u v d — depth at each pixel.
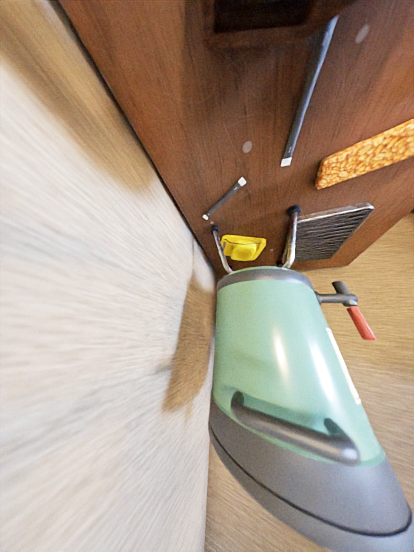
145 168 0.199
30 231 0.085
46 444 0.082
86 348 0.106
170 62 0.125
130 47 0.121
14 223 0.080
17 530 0.070
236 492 0.250
